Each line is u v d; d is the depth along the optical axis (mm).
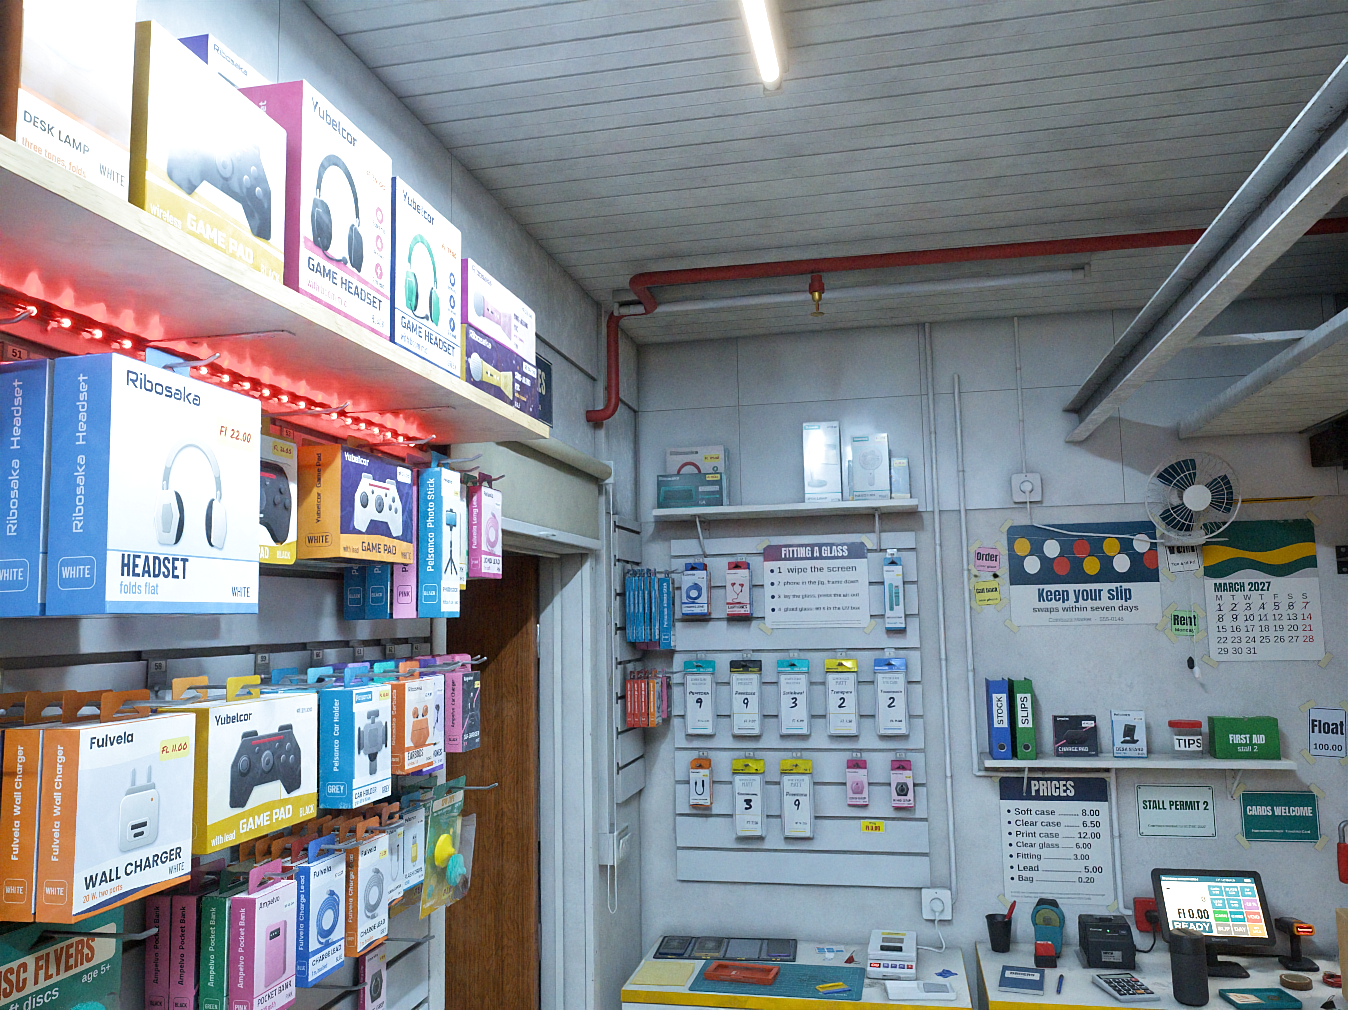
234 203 988
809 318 3178
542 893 2715
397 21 1565
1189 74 1767
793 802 3126
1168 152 2068
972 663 3114
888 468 3051
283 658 1387
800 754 3184
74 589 826
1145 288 2946
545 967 2693
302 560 1322
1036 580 3115
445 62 1682
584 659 2757
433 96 1790
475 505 1711
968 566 3161
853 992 2702
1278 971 2746
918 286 2708
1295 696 2945
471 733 1632
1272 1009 2488
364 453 1345
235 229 988
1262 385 2363
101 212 796
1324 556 2967
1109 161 2104
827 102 1839
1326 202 1305
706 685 3216
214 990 1076
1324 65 1746
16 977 891
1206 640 3007
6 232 825
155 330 1106
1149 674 3028
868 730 3153
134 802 887
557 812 2719
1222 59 1721
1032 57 1703
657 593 3111
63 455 841
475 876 2706
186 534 916
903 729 3083
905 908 3098
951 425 3210
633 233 2447
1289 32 1643
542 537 2344
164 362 941
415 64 1686
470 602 2786
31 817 834
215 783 1025
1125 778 3013
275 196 1059
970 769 3101
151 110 874
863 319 3200
